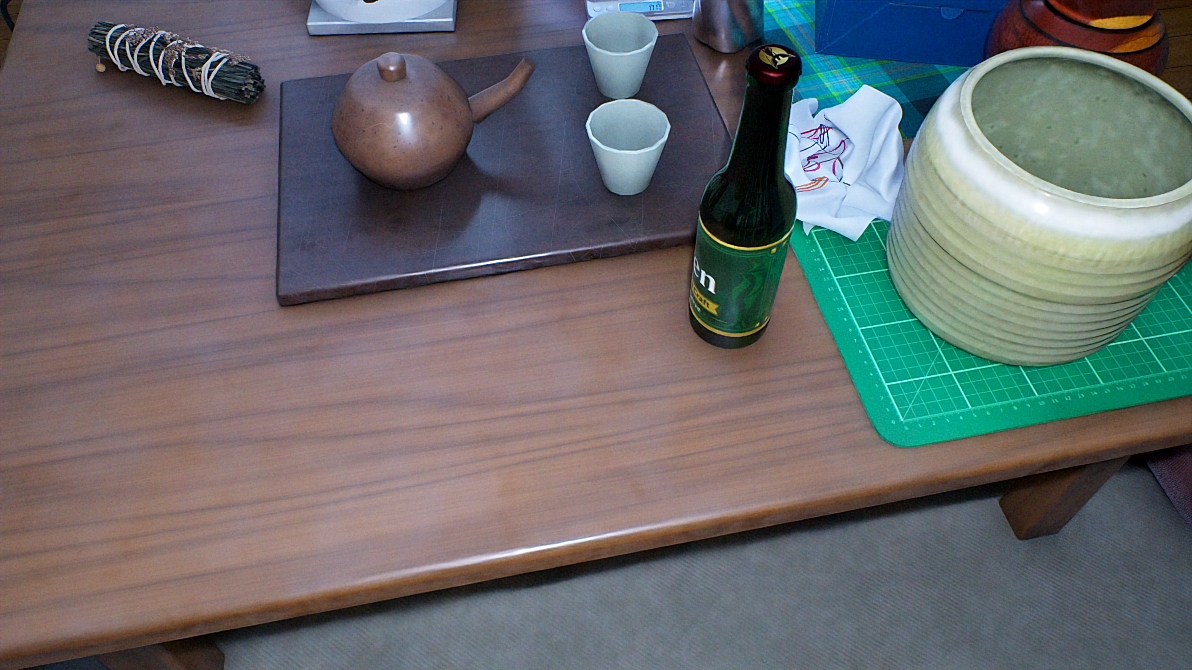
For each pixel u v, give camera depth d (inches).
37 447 23.49
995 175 20.48
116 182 29.60
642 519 22.29
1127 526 37.35
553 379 24.84
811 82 32.77
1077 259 20.22
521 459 23.31
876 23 32.42
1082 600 35.42
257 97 32.08
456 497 22.65
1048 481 34.19
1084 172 25.66
